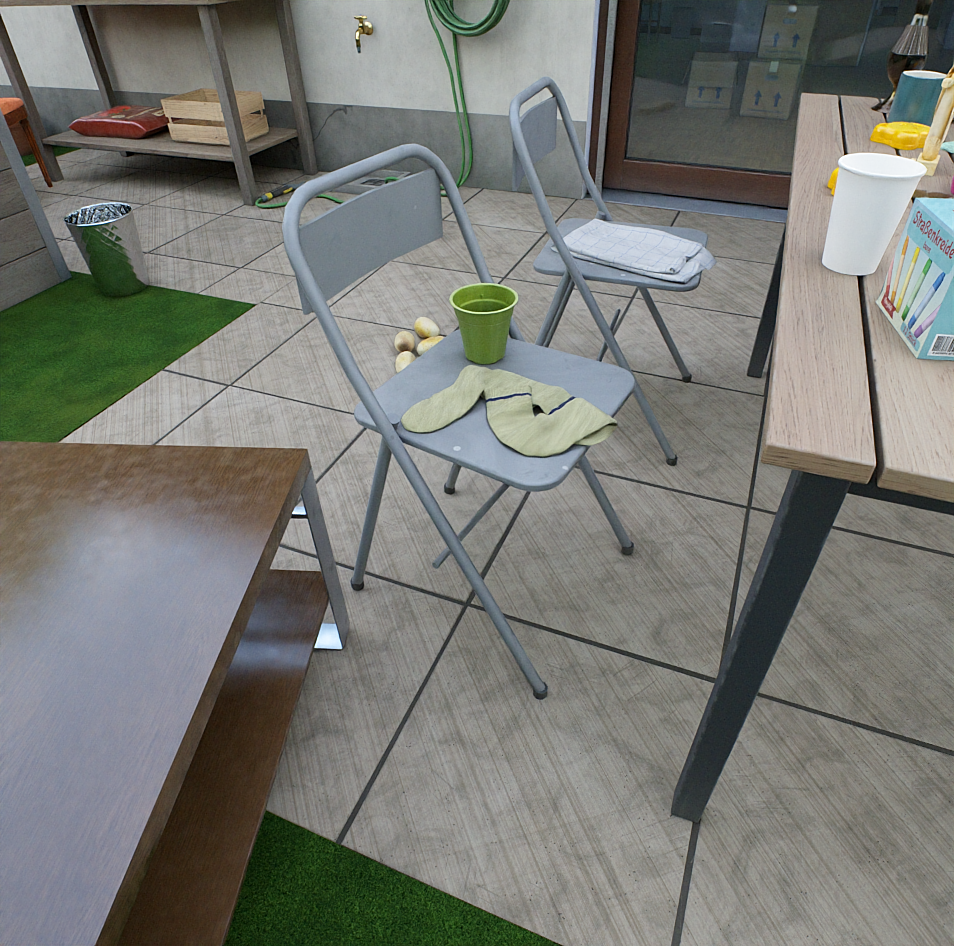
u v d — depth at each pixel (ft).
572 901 3.078
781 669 4.014
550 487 3.093
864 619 4.285
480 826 3.347
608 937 2.963
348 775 3.557
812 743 3.645
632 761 3.594
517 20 9.516
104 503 3.071
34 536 2.909
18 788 2.045
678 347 7.021
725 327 7.349
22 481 3.203
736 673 2.520
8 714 2.243
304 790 3.497
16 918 1.767
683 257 4.891
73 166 12.945
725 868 3.171
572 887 3.124
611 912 3.039
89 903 1.797
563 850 3.252
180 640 2.474
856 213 2.387
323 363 6.885
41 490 3.149
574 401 3.414
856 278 2.513
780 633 2.309
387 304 7.908
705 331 7.282
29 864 1.874
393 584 4.587
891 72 4.529
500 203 10.648
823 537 2.000
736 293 8.005
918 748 3.607
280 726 3.201
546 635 4.240
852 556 4.708
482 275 3.989
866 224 2.392
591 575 4.625
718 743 2.838
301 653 3.524
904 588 4.475
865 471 1.683
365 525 4.015
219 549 2.834
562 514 5.099
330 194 11.181
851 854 3.202
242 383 6.623
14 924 1.756
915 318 2.071
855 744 3.634
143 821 1.967
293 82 11.081
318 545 3.588
